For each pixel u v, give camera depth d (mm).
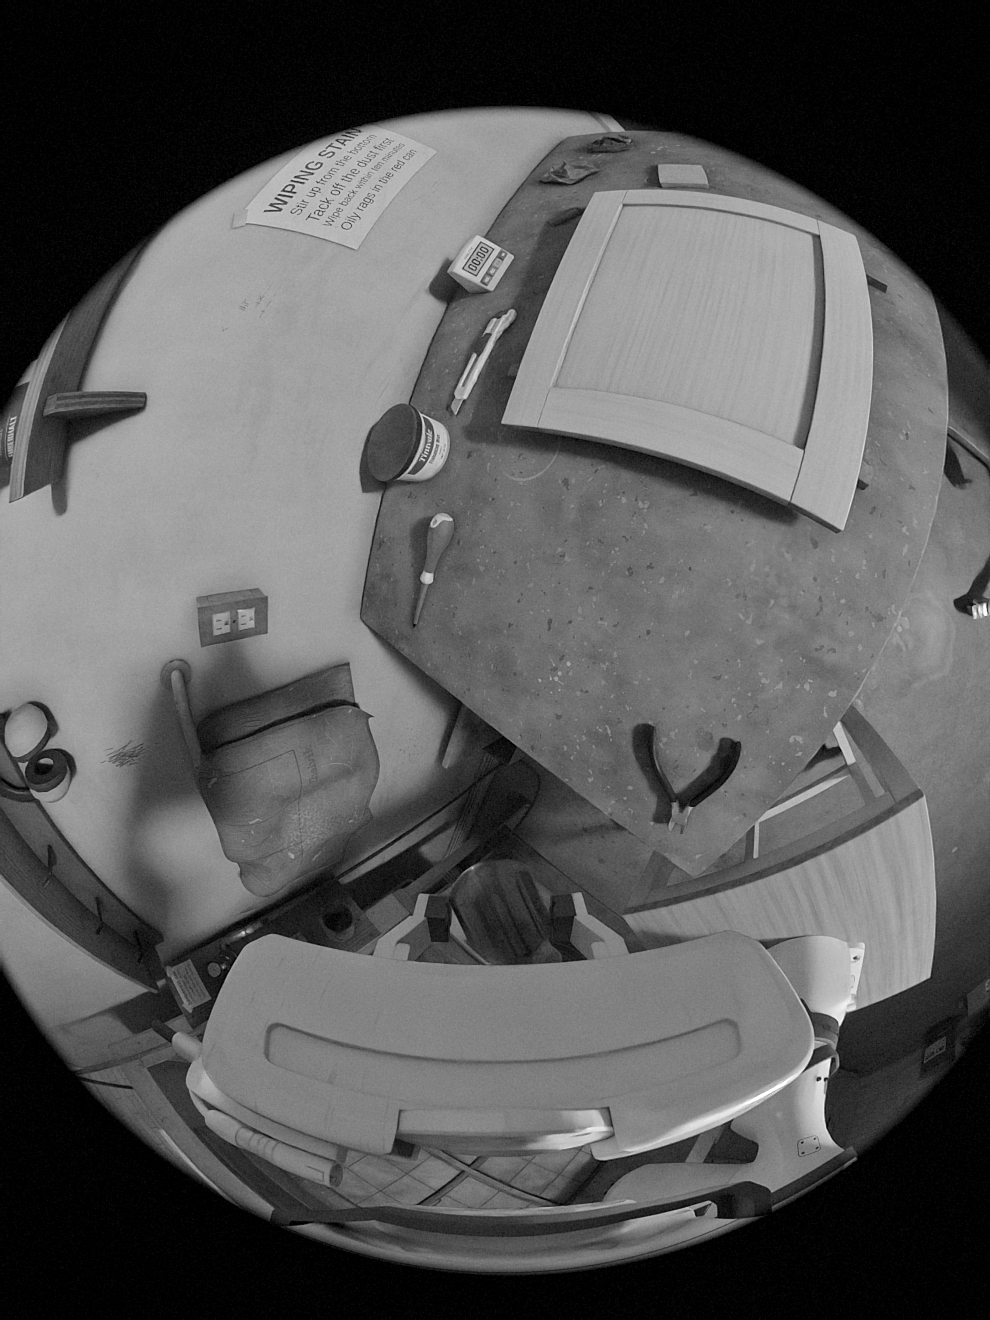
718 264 116
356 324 277
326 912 833
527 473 354
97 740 272
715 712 303
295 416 321
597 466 307
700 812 331
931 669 533
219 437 258
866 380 96
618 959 96
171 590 315
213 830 548
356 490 473
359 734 672
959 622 424
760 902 283
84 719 244
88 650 227
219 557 355
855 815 234
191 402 196
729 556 260
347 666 654
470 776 1567
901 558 156
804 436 163
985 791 355
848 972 175
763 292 111
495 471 376
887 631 182
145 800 381
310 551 473
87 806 264
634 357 218
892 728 658
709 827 328
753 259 89
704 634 293
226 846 496
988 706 357
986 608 294
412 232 185
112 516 190
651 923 377
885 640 185
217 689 450
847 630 208
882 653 652
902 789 191
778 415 169
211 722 450
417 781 1189
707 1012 67
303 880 921
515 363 314
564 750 419
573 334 238
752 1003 63
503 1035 69
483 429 368
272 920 768
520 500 369
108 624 246
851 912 210
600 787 401
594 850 1479
